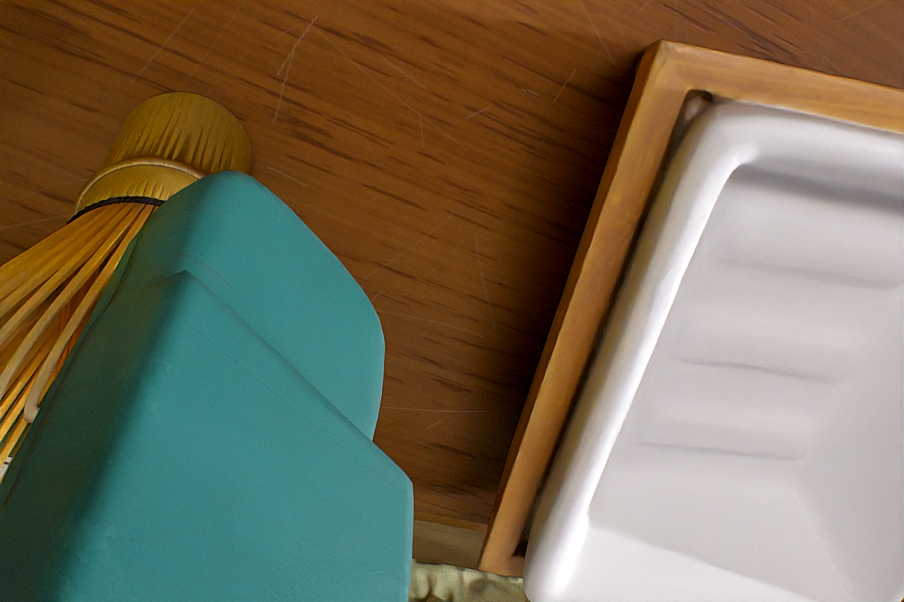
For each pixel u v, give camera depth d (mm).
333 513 72
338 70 180
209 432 65
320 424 77
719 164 141
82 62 175
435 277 208
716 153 140
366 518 75
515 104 186
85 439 60
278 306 88
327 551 69
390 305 212
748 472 217
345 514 73
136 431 59
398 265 206
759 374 201
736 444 208
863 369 201
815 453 214
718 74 146
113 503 54
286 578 64
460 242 204
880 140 142
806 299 190
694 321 189
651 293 153
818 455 214
